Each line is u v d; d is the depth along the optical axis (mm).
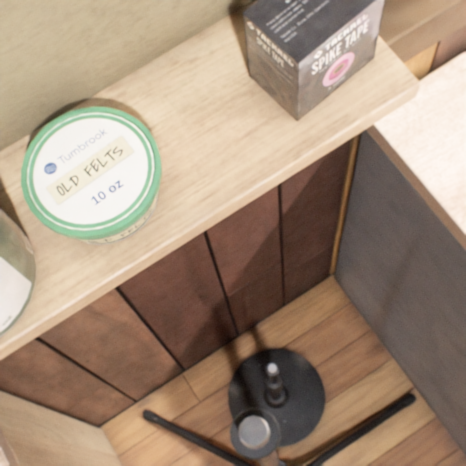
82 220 605
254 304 1698
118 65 686
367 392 1797
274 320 1876
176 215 655
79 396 1505
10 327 628
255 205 1181
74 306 644
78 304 646
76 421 1593
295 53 589
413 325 1500
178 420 1814
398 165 1092
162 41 694
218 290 1452
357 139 1196
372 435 1763
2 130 668
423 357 1571
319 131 670
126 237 646
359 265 1606
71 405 1526
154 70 706
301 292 1871
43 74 637
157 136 683
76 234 600
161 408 1827
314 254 1637
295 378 1794
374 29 641
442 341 1389
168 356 1652
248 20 607
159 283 1228
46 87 654
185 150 676
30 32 587
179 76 702
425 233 1152
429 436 1752
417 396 1784
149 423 1818
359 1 600
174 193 662
